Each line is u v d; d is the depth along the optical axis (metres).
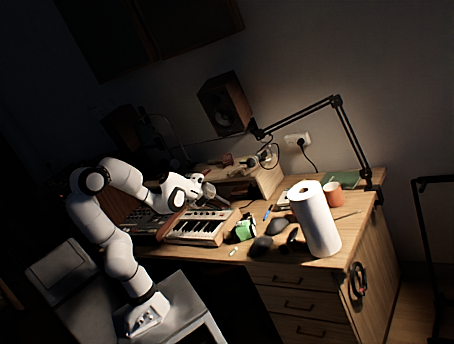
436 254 2.132
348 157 2.089
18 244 4.211
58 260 2.485
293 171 2.325
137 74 2.550
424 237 1.910
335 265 1.516
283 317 1.889
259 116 2.239
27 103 3.402
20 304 3.717
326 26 1.787
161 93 2.532
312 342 1.878
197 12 2.006
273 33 1.933
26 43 2.965
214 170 2.413
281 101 2.114
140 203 2.811
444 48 1.598
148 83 2.543
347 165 2.118
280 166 2.355
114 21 2.321
